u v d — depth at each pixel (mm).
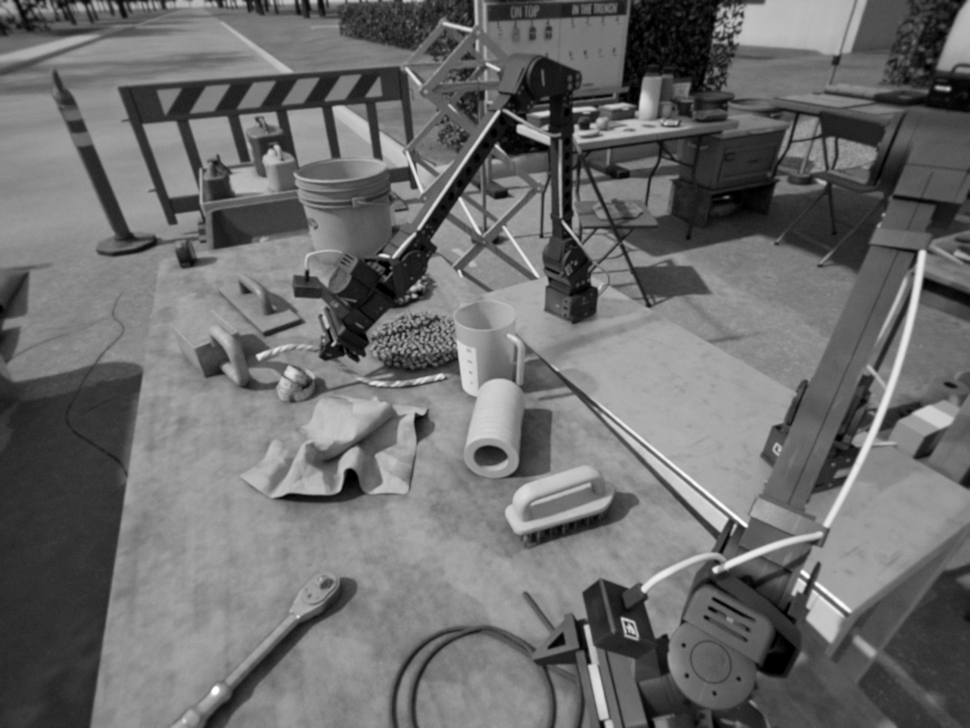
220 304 1339
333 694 579
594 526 752
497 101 958
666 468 920
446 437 913
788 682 577
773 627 366
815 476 446
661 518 761
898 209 466
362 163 1564
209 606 668
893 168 473
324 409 932
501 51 1674
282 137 3549
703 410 1014
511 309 967
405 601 667
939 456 1538
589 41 4392
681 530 743
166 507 802
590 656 491
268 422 958
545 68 932
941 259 1494
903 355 423
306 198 1416
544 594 669
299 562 717
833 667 588
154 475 857
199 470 864
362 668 601
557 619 642
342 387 1038
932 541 763
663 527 748
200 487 833
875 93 3691
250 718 562
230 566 715
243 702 575
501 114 944
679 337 1228
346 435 864
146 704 576
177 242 1511
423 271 960
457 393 1013
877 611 998
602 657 444
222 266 1533
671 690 421
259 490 820
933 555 789
